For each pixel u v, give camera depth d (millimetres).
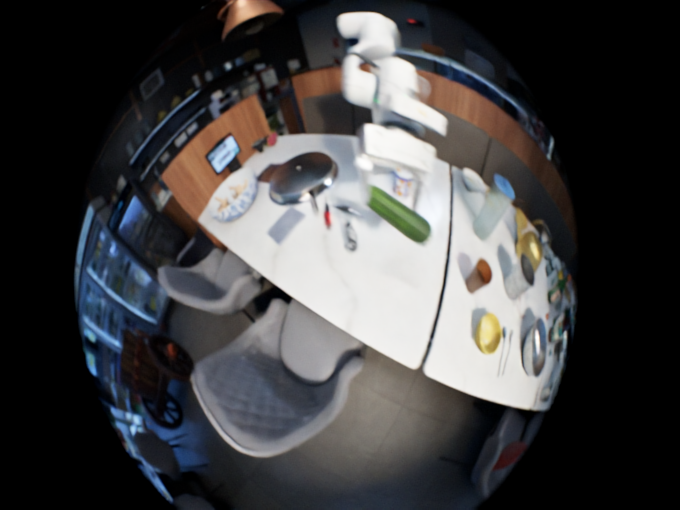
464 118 574
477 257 397
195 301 584
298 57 2002
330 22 1172
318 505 490
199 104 1185
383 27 123
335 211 595
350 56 177
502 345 254
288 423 345
